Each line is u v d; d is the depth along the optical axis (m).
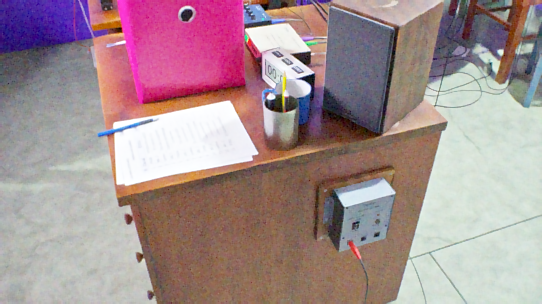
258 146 1.090
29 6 2.870
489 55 2.978
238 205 1.114
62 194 2.031
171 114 1.179
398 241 1.434
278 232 1.220
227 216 1.124
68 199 2.009
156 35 1.111
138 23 1.078
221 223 1.131
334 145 1.094
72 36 3.074
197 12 1.113
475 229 1.896
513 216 1.948
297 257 1.310
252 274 1.288
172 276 1.185
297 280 1.376
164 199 1.028
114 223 1.911
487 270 1.745
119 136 1.113
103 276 1.718
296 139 1.084
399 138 1.146
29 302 1.628
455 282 1.707
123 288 1.681
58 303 1.628
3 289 1.664
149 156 1.059
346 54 1.058
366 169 1.190
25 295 1.649
